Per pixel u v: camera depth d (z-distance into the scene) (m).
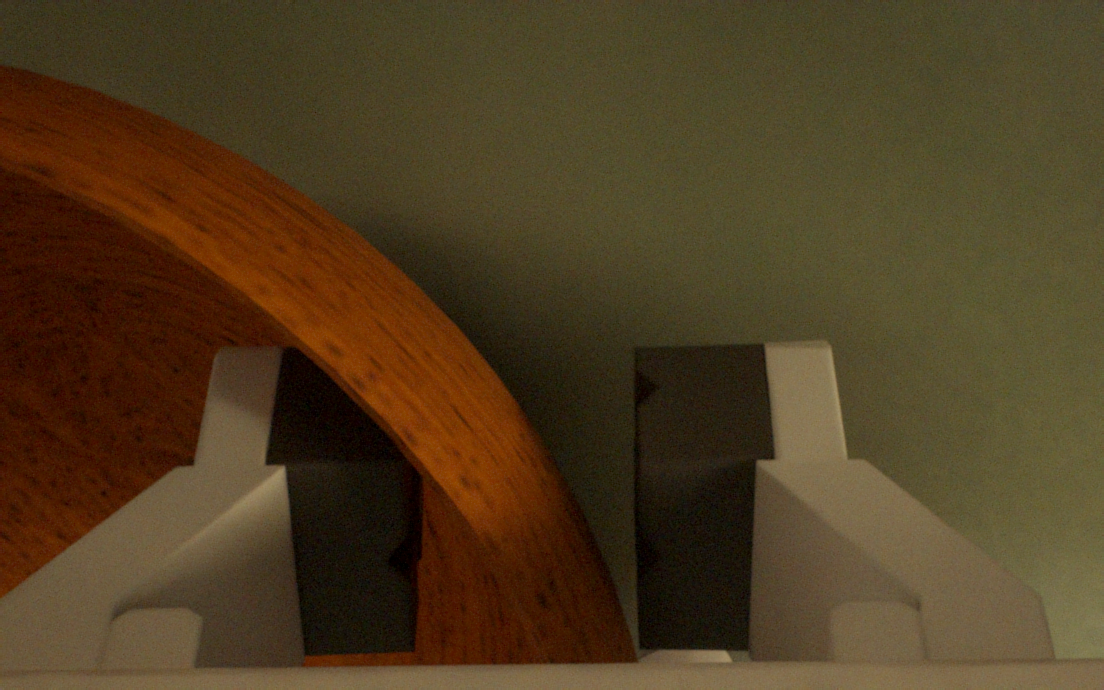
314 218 0.180
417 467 0.170
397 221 0.223
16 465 0.236
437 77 0.215
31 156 0.167
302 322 0.167
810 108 0.207
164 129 0.179
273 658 0.184
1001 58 0.201
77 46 0.223
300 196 0.184
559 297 0.222
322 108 0.219
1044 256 0.208
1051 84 0.201
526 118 0.215
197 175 0.173
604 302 0.221
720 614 0.186
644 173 0.214
